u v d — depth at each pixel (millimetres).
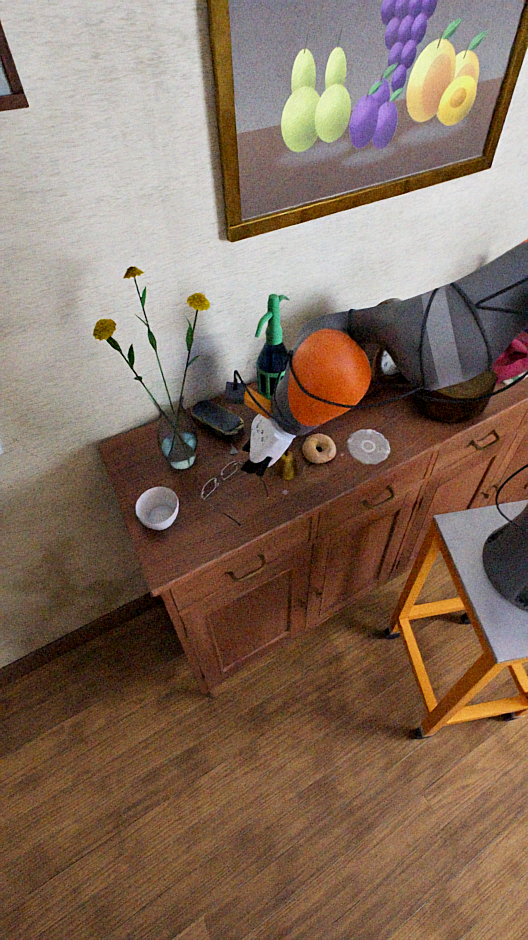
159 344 1151
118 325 1064
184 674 1744
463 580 1121
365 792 1498
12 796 1517
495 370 1354
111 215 910
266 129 945
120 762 1568
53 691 1716
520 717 1624
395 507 1361
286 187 1046
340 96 978
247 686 1712
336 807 1475
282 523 1054
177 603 1074
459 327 609
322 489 1112
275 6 824
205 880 1373
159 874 1385
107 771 1552
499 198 1426
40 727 1641
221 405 1306
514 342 1357
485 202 1406
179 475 1150
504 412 1275
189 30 791
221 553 1009
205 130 898
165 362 1194
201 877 1378
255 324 1262
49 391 1082
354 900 1339
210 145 919
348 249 1258
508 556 1066
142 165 882
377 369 1245
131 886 1370
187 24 785
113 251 955
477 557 1160
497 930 1296
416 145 1147
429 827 1438
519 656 1006
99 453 1275
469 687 1151
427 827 1438
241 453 1191
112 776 1543
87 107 787
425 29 981
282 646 1646
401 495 1324
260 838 1431
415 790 1498
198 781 1528
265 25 833
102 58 758
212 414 1230
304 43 882
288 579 1319
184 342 1185
